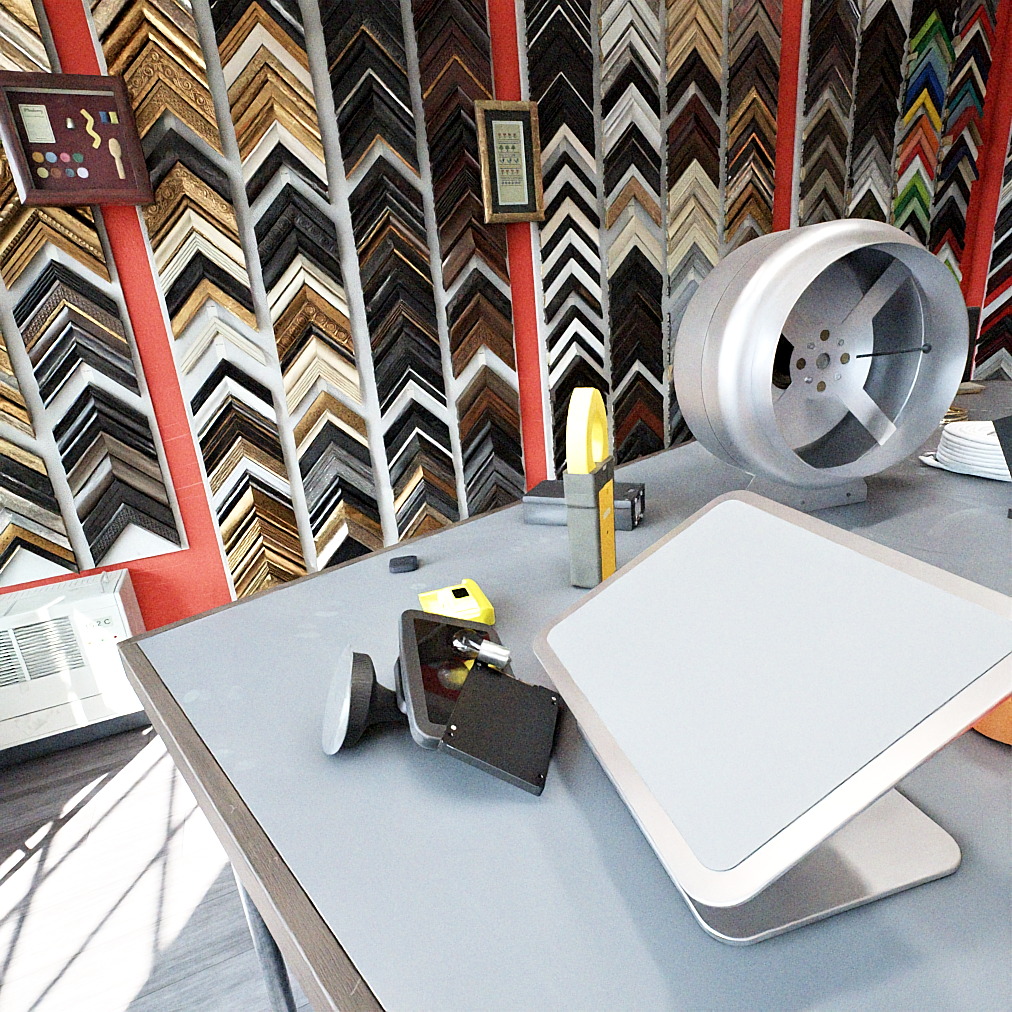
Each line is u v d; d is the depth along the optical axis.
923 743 0.253
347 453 1.973
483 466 2.164
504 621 0.614
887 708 0.272
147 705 0.560
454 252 1.952
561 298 2.121
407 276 1.913
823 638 0.318
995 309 2.873
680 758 0.309
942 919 0.299
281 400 1.877
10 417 1.612
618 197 2.113
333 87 1.706
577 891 0.329
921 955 0.284
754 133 2.257
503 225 1.971
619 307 2.220
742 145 2.251
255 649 0.604
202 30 1.579
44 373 1.617
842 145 2.432
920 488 0.871
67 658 1.825
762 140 2.278
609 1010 0.273
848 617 0.320
